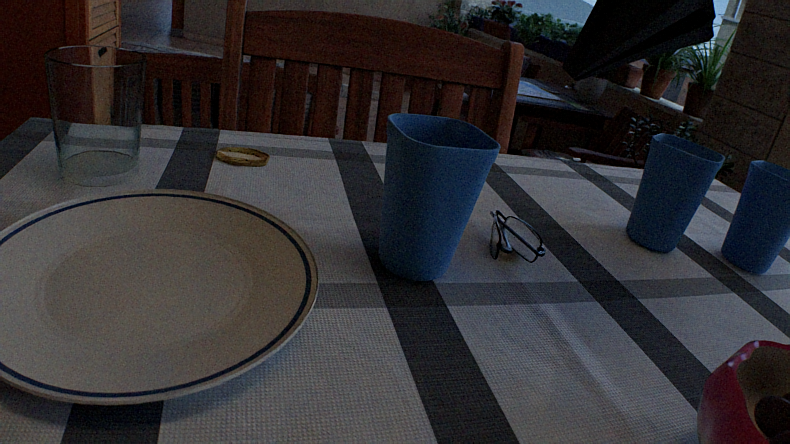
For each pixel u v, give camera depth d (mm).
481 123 895
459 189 286
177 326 235
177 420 194
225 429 195
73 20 1152
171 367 206
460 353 266
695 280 394
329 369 238
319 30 781
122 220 306
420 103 859
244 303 260
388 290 308
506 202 473
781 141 2054
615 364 278
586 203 513
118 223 303
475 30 5426
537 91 3090
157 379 196
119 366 201
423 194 282
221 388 214
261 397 214
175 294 257
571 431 226
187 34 5264
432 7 5817
